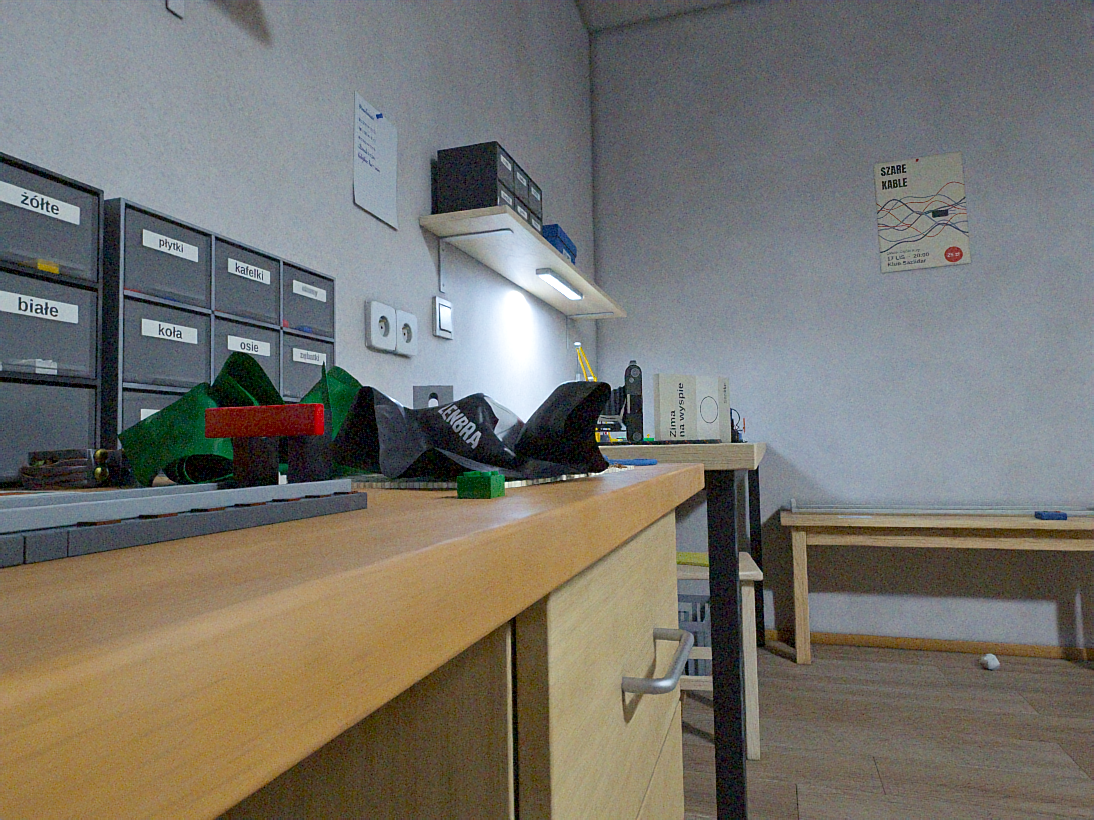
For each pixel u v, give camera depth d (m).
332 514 0.233
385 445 0.396
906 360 2.540
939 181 2.532
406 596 0.139
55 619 0.091
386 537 0.169
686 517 2.758
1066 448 2.375
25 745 0.068
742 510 2.693
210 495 0.192
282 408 0.238
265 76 1.010
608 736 0.419
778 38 2.733
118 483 0.475
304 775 0.355
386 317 1.280
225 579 0.117
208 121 0.902
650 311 2.840
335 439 0.407
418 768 0.335
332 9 1.176
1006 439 2.431
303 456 0.240
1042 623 2.373
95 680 0.075
